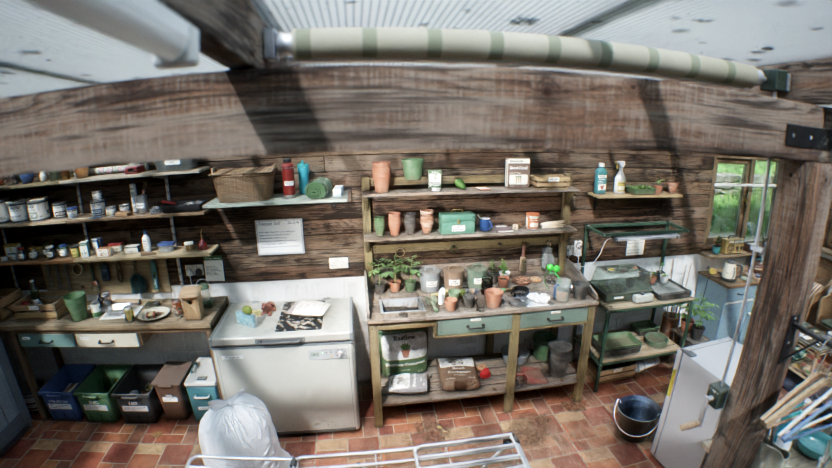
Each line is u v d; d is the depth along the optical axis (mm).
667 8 711
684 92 826
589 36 985
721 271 3945
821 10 578
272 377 2849
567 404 3365
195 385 3015
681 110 836
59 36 706
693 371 2366
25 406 2713
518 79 770
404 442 2995
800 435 878
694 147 865
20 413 2649
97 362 3289
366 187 3202
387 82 737
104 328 2729
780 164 1026
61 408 2861
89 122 667
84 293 2817
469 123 779
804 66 927
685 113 840
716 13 694
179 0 379
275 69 702
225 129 715
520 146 806
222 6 524
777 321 1056
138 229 3064
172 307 3062
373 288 3415
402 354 3399
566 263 3604
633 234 3369
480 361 3682
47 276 3004
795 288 1015
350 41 818
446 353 3767
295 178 3160
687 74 957
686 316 3589
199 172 2801
